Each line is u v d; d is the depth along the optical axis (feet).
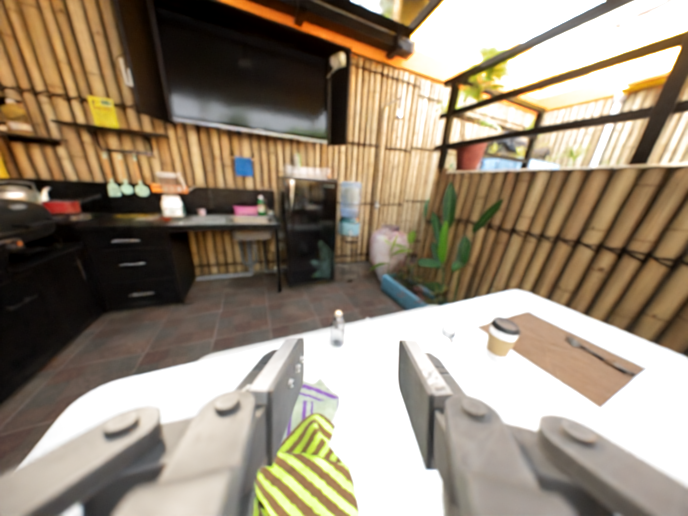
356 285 8.660
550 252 4.598
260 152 7.844
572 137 11.493
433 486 1.068
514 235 5.116
